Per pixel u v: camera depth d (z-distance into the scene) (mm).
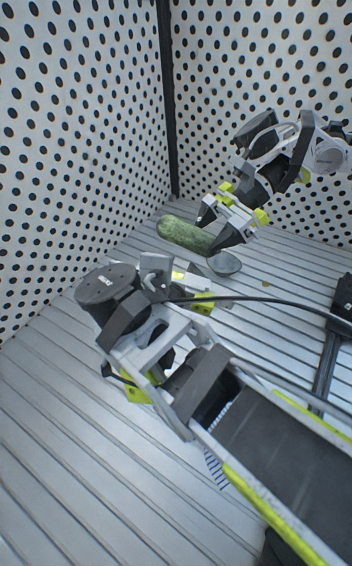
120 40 644
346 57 593
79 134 652
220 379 207
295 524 137
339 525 135
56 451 540
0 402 608
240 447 172
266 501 147
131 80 723
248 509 477
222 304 370
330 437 164
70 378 653
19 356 682
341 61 602
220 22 667
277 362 661
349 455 156
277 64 667
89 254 863
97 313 211
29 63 498
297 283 836
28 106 527
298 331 727
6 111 498
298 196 889
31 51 493
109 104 692
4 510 480
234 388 213
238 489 166
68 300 818
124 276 218
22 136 540
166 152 1005
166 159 1025
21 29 467
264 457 165
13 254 629
